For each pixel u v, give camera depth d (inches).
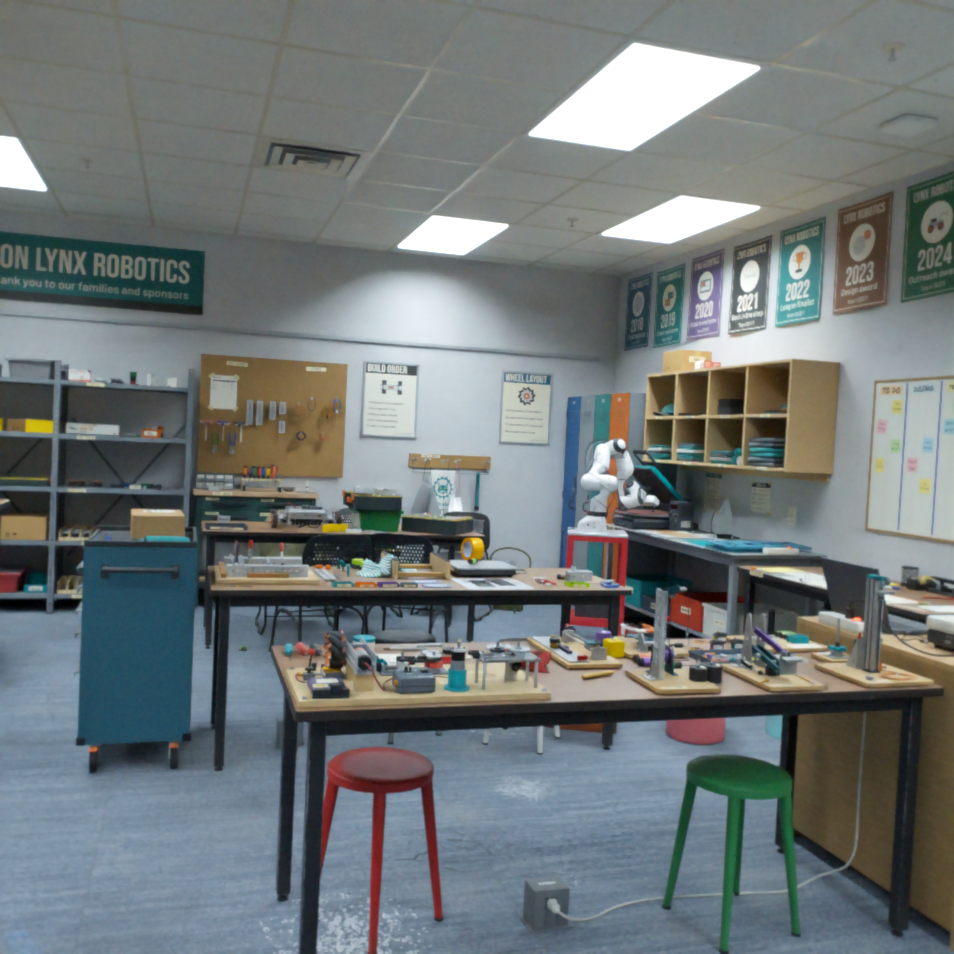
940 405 187.52
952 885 105.59
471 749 166.14
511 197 232.28
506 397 321.37
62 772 145.92
